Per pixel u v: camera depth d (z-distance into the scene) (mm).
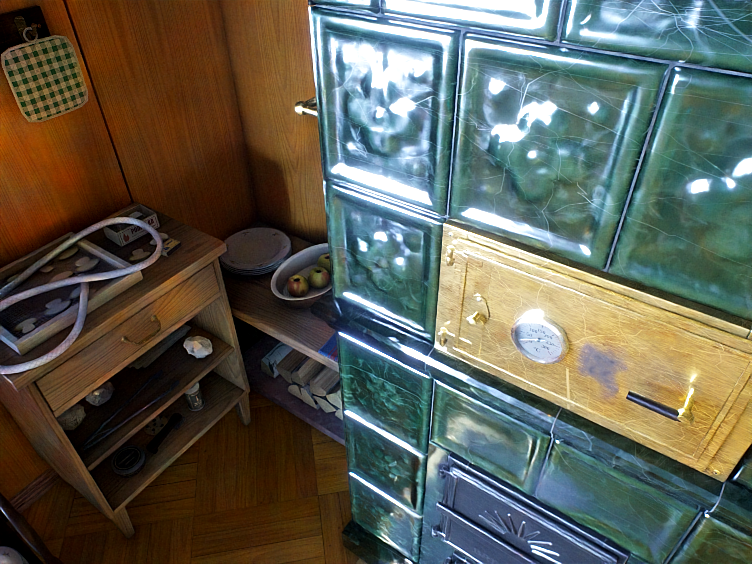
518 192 692
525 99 625
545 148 638
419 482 1225
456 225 774
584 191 643
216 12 1724
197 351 1689
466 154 705
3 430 1640
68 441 1354
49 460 1646
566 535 979
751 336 608
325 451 1911
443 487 1178
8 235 1451
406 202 806
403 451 1207
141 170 1707
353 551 1633
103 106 1536
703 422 694
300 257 1907
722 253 586
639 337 683
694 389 677
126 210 1663
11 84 1286
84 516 1754
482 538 1133
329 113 804
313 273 1815
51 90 1360
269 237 2034
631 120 566
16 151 1393
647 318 659
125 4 1485
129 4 1493
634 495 862
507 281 757
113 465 1649
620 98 566
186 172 1850
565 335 745
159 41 1603
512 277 749
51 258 1439
